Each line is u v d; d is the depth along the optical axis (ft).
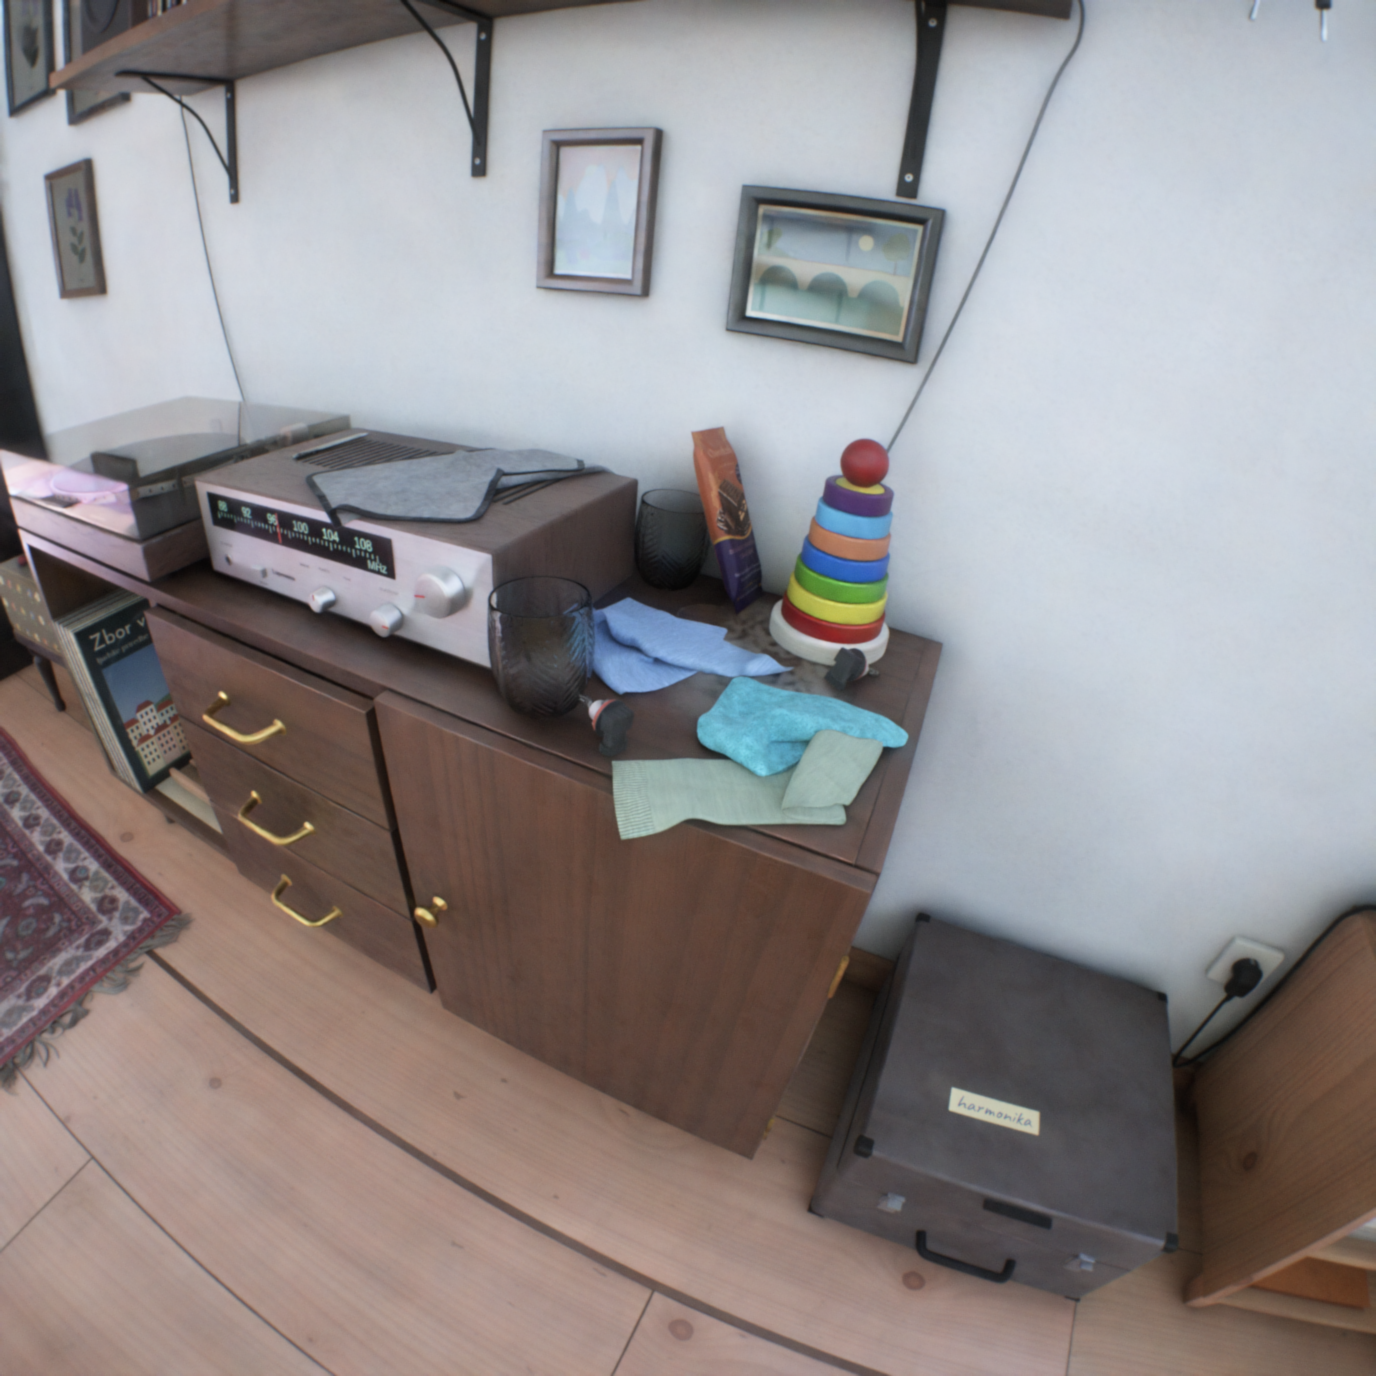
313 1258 2.183
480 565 1.826
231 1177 2.371
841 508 2.088
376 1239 2.298
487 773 1.842
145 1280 1.937
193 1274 2.012
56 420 4.459
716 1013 1.965
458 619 1.958
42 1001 2.771
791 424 2.395
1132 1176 2.058
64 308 3.777
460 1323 2.089
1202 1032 2.872
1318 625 1.914
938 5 1.505
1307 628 1.937
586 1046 2.412
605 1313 2.192
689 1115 2.382
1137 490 2.009
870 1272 2.376
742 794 1.708
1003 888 2.972
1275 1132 2.133
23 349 4.249
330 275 2.824
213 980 3.133
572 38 1.944
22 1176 2.096
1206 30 1.262
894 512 2.400
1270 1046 2.417
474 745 1.807
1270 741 2.162
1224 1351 1.959
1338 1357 1.823
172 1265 2.016
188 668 2.349
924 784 2.889
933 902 3.174
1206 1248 2.180
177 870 3.664
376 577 2.019
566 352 2.592
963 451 2.197
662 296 2.338
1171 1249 1.826
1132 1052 2.501
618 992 2.122
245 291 3.065
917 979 2.795
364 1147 2.607
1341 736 2.025
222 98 2.528
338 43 2.127
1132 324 1.779
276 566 2.209
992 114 1.638
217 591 2.338
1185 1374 1.911
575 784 1.715
